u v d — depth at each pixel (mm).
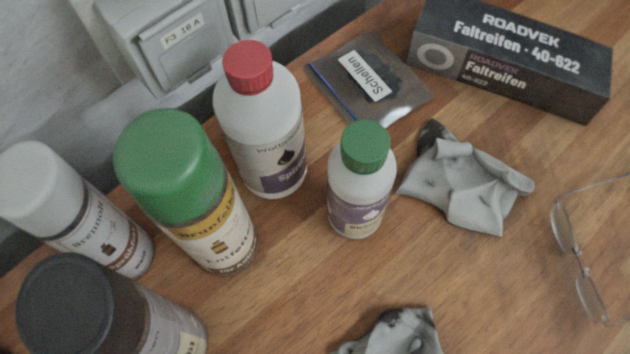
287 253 453
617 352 401
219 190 306
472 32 485
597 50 475
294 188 469
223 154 498
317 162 492
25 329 228
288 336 420
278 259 450
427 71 536
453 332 418
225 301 434
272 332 422
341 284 439
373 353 393
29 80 397
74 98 477
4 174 280
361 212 382
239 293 437
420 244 453
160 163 266
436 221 462
